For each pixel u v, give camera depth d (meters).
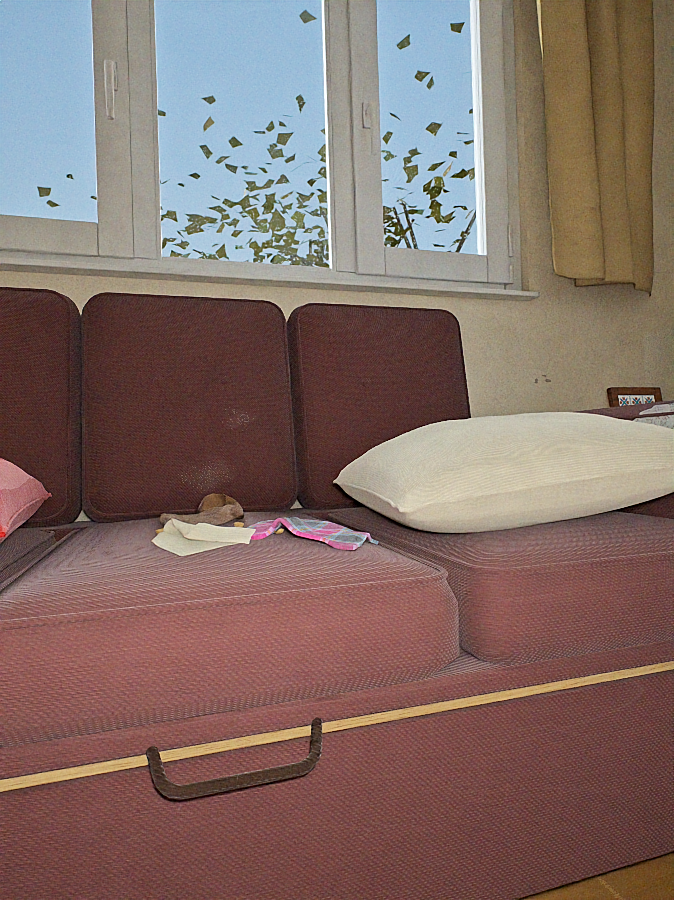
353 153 1.468
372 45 1.479
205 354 1.171
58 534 1.049
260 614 0.469
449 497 0.594
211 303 1.232
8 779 0.430
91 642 0.429
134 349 1.141
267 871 0.487
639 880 0.668
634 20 1.576
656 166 1.743
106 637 0.433
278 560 0.541
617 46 1.543
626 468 0.636
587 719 0.587
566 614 0.551
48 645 0.421
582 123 1.476
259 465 1.176
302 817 0.497
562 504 0.632
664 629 0.586
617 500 0.650
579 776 0.583
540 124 1.620
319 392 1.254
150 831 0.459
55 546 0.779
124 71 1.298
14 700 0.410
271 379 1.226
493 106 1.585
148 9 1.336
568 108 1.490
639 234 1.594
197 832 0.470
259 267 1.406
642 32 1.573
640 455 0.642
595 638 0.561
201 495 1.142
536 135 1.615
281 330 1.269
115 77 1.282
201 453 1.135
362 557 0.558
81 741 0.437
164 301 1.203
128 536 0.684
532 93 1.613
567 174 1.484
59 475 1.079
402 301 1.487
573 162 1.480
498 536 0.645
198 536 0.594
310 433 1.241
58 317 1.132
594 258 1.463
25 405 1.067
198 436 1.134
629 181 1.588
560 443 0.638
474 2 1.598
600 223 1.469
